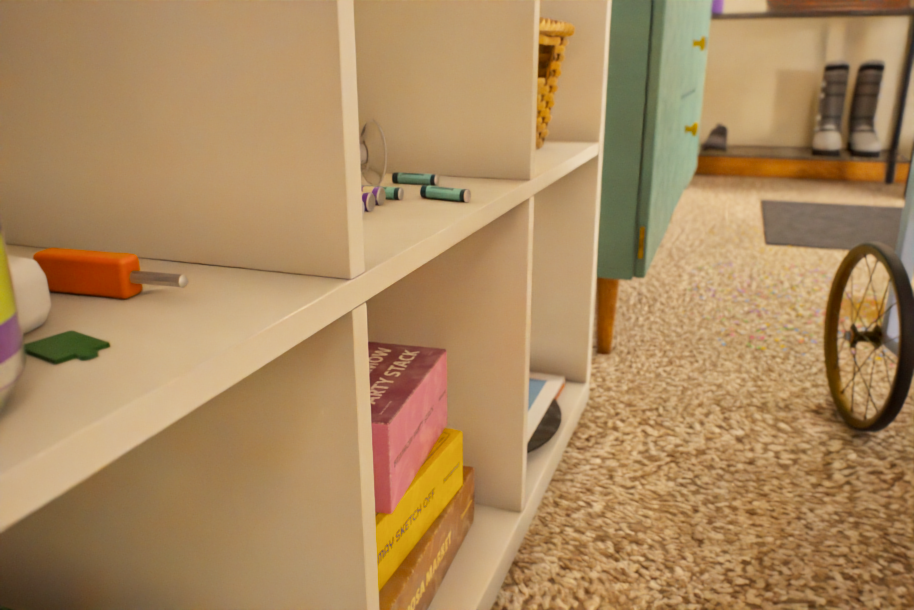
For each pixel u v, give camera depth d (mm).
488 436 795
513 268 729
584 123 1020
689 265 1919
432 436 683
